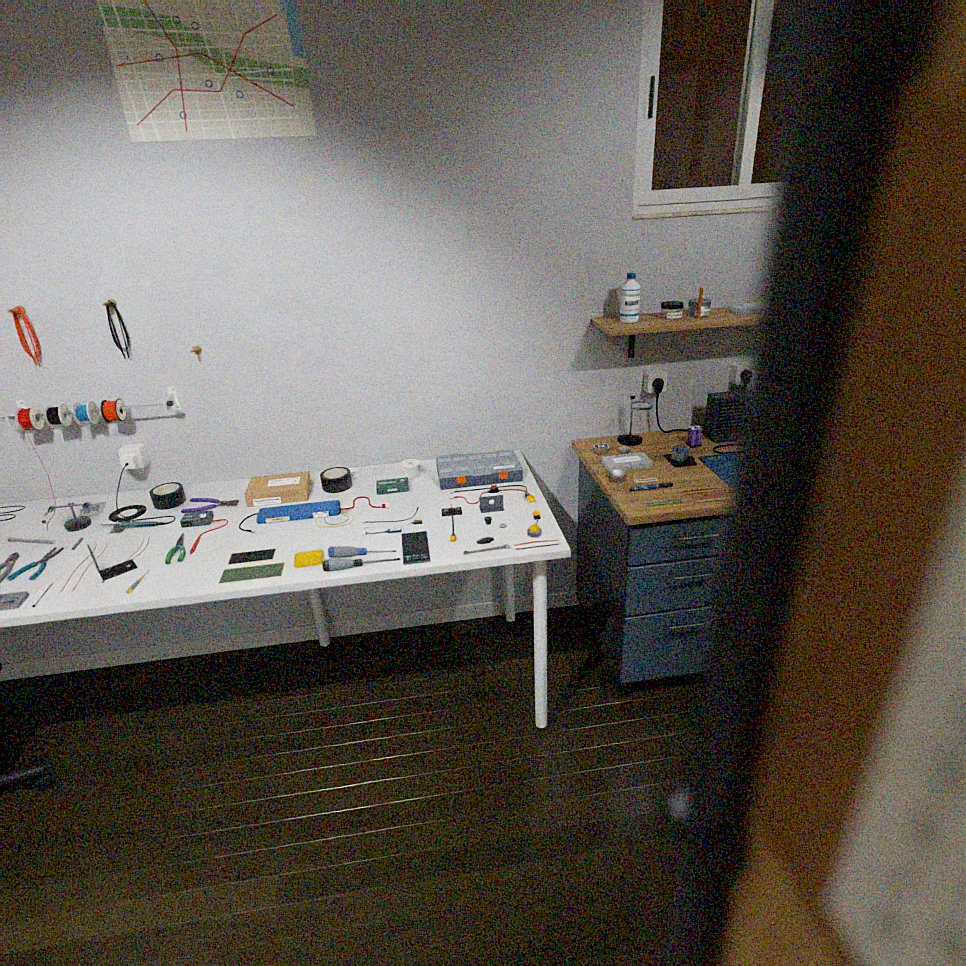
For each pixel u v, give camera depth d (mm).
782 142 217
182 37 1655
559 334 2154
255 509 2002
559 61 1803
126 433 2090
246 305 1969
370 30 1707
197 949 1542
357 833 1793
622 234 2039
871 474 229
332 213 1890
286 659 2459
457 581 2543
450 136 1846
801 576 287
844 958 278
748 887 373
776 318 235
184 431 2115
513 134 1867
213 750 2081
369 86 1763
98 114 1702
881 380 219
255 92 1730
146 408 2063
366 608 2536
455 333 2102
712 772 340
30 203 1769
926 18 186
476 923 1563
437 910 1596
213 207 1838
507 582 2467
